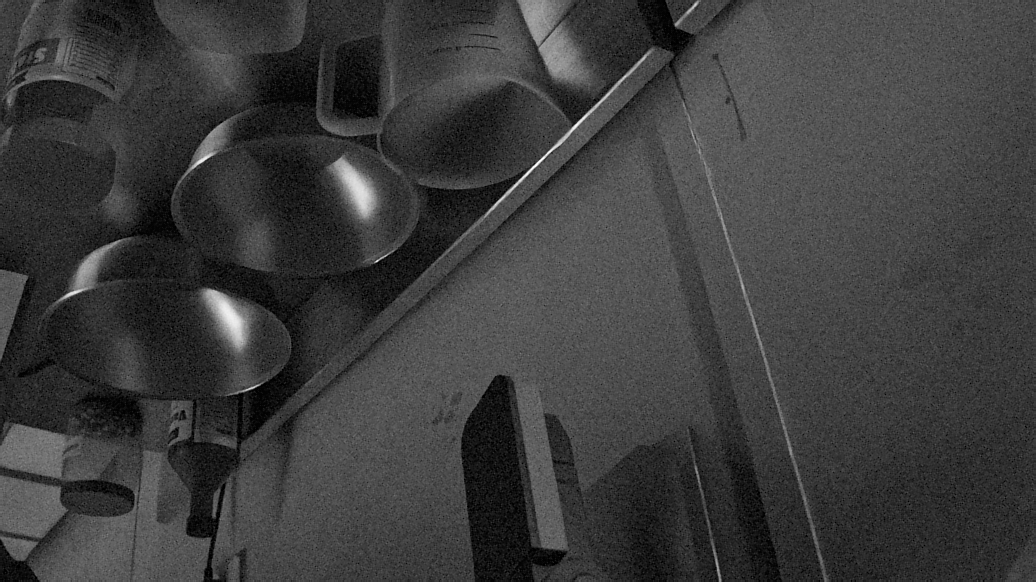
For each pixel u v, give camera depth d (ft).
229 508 3.912
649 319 2.103
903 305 1.538
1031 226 1.366
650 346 2.072
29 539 6.161
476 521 0.570
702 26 2.161
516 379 0.593
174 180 3.067
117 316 3.468
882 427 1.496
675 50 2.307
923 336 1.483
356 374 3.283
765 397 1.732
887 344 1.542
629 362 2.116
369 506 2.924
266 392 3.647
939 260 1.501
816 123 1.842
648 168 2.268
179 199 2.699
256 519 3.639
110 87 2.315
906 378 1.486
